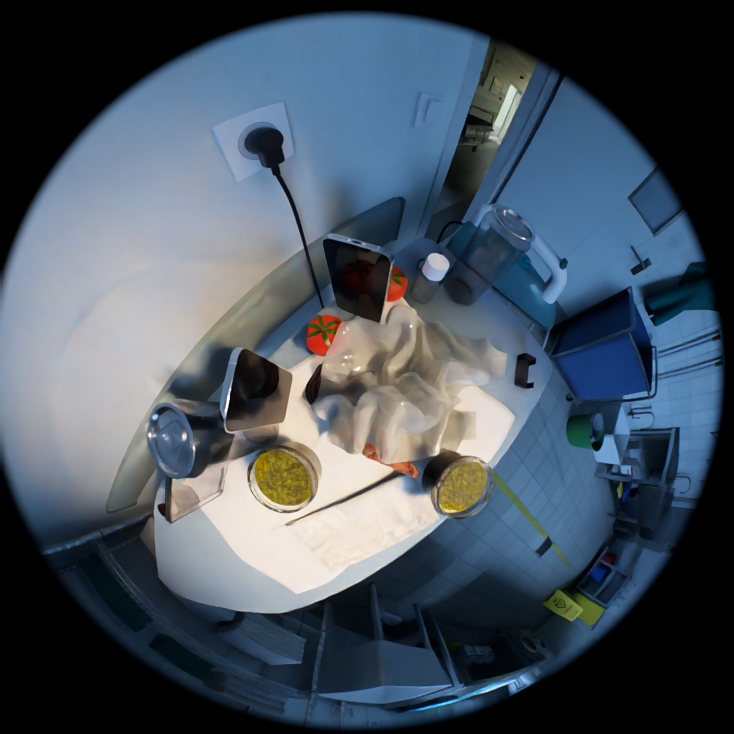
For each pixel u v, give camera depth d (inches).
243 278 11.58
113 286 4.52
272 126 4.03
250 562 9.14
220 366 15.12
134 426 10.58
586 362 31.21
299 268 13.87
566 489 39.59
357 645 23.15
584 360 31.57
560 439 43.01
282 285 14.01
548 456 42.20
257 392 7.32
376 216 14.60
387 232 17.79
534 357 10.84
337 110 4.71
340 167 8.82
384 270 7.10
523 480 41.33
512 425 10.91
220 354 14.11
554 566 32.29
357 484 10.41
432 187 16.08
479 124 45.58
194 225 6.21
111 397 7.34
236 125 3.09
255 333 15.92
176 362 11.56
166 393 11.69
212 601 7.73
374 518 9.92
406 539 9.75
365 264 7.22
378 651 13.09
